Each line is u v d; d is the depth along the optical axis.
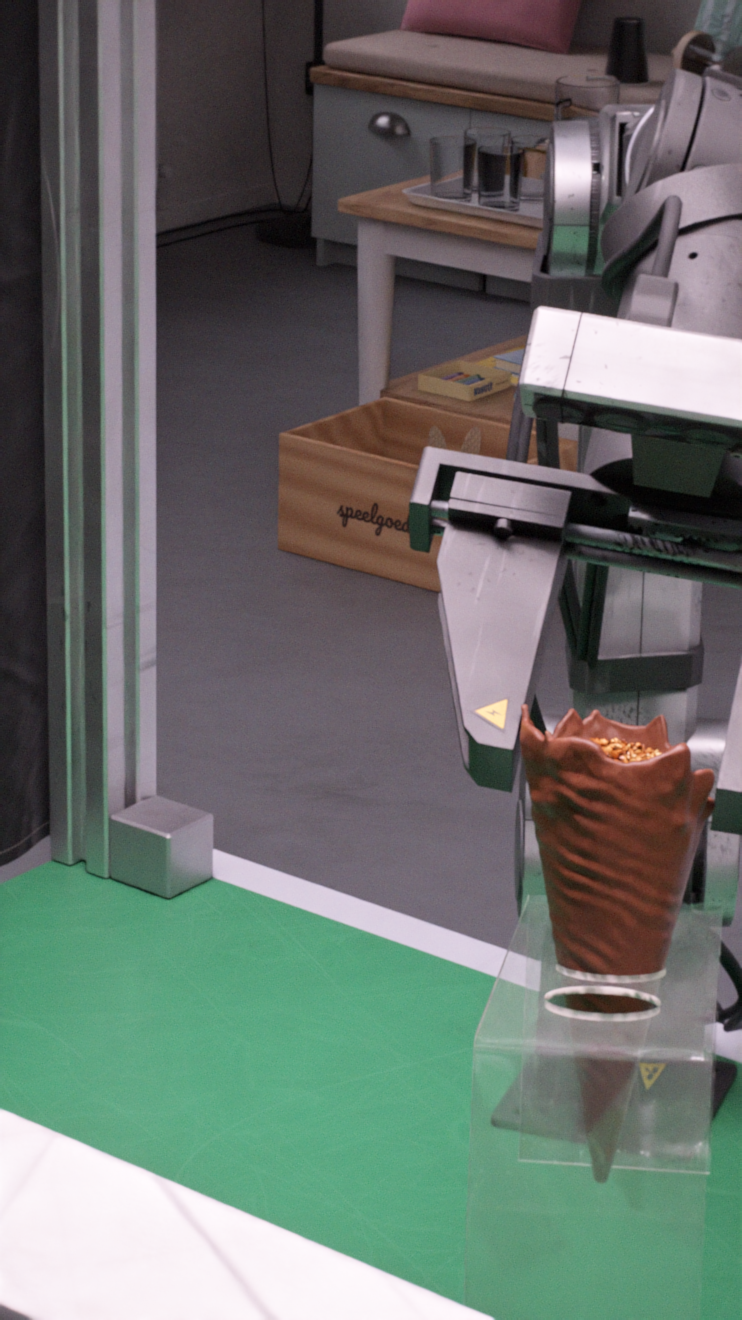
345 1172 1.339
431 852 3.672
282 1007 1.480
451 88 6.014
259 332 5.846
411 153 6.103
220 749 3.951
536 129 5.912
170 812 1.601
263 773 3.881
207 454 5.121
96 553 1.548
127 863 1.598
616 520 0.933
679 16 6.146
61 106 1.484
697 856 1.337
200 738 3.983
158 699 4.105
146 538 1.569
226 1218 0.140
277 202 6.868
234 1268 0.136
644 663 1.307
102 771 1.588
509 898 3.559
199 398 5.426
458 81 5.994
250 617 4.404
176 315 5.948
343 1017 1.472
